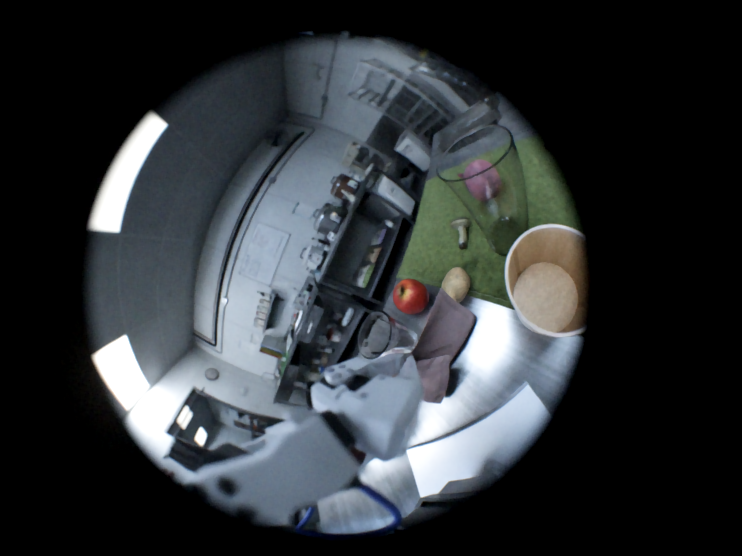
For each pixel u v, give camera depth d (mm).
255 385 1952
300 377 2460
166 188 422
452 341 109
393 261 1750
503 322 69
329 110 1056
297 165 1645
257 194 1627
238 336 2007
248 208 1648
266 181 1605
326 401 58
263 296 1853
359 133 1505
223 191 1418
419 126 851
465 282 115
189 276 1425
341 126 1423
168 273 924
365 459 83
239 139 910
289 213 1826
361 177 1520
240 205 1597
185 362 1260
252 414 1315
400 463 66
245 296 1921
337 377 71
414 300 182
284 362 1632
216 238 1605
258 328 1919
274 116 1011
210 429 1691
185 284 1358
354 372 76
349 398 54
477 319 106
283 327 2164
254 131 1006
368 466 92
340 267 2170
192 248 1315
